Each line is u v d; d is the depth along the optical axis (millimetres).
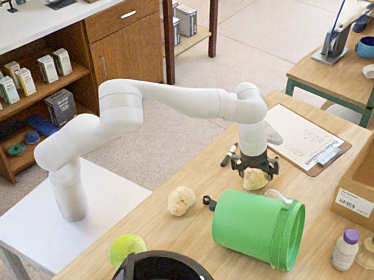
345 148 1420
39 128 2611
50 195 1478
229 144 1437
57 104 2548
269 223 992
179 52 3094
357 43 1864
